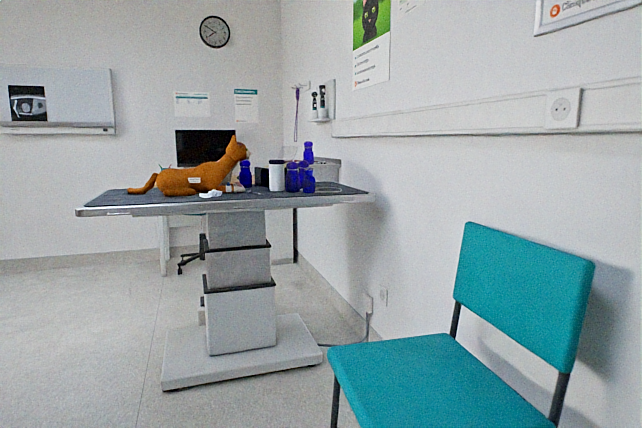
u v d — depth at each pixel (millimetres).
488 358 1255
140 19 3324
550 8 969
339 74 2341
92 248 3494
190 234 3723
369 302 2056
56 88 3162
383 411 900
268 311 1921
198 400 1681
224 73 3587
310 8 2802
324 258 2811
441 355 1131
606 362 889
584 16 883
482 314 1101
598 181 883
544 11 985
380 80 1841
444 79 1391
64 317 2475
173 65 3453
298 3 3085
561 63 954
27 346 2128
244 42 3595
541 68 1009
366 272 2125
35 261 3377
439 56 1411
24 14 3087
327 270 2761
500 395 954
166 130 3519
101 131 3304
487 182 1216
